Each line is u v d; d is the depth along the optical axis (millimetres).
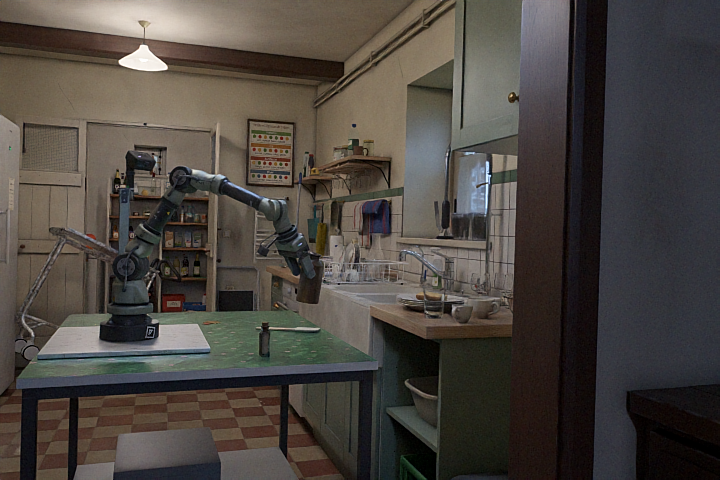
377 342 2301
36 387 1396
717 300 1186
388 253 3814
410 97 3620
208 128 5396
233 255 5482
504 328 1885
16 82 4919
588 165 1069
